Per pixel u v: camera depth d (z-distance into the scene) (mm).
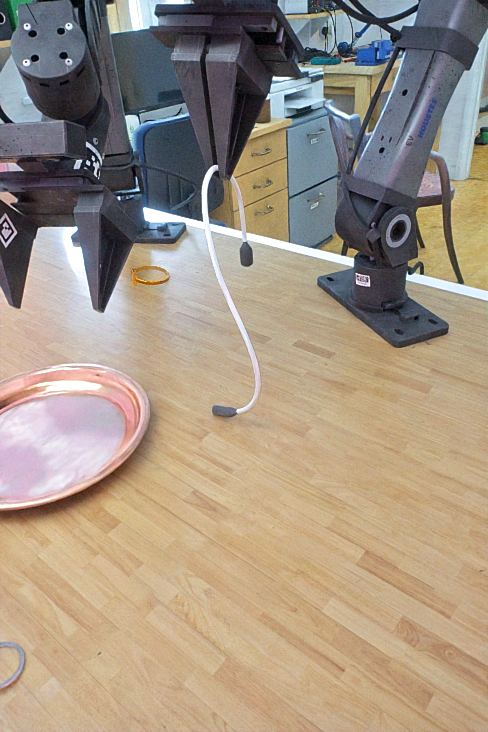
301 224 2926
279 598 387
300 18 3013
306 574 402
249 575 404
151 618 381
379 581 393
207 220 443
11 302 546
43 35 452
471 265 2853
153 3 2657
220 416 554
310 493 464
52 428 554
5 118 491
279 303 738
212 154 463
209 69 415
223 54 407
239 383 598
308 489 468
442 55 558
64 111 487
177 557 421
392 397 561
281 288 774
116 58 2195
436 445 501
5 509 447
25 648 369
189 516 453
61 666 358
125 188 900
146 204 1981
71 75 452
